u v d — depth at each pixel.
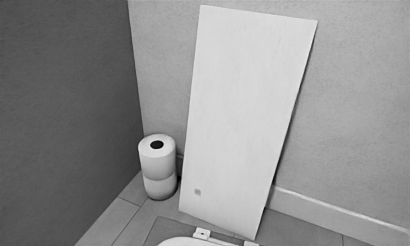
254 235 0.695
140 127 0.830
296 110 0.596
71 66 0.512
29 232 0.519
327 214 0.714
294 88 0.521
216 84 0.583
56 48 0.469
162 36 0.631
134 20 0.638
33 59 0.433
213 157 0.656
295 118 0.608
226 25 0.528
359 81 0.506
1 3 0.367
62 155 0.550
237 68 0.551
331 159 0.629
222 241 0.648
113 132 0.701
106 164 0.709
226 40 0.539
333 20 0.468
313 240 0.715
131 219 0.742
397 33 0.440
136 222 0.735
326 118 0.577
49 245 0.582
